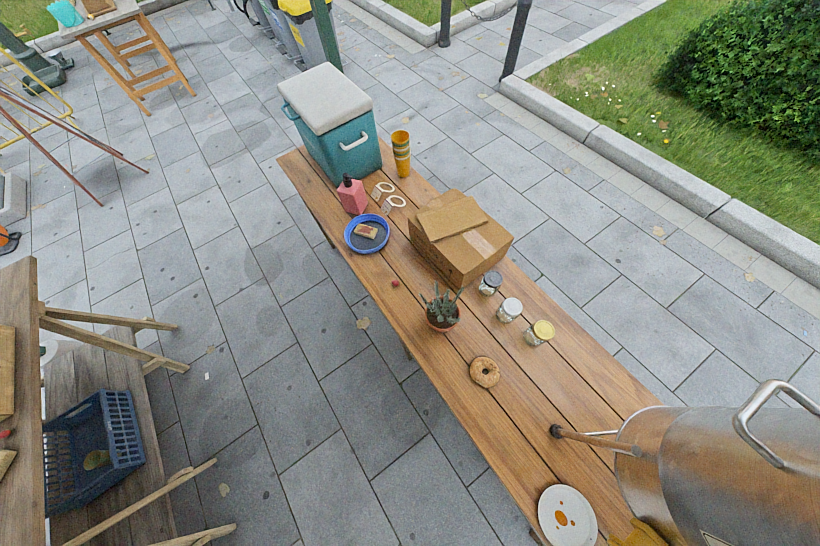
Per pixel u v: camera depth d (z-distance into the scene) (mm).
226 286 1965
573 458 709
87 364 1504
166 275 2053
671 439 435
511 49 2485
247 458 1472
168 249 2163
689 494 379
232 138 2726
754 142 1948
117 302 1984
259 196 2337
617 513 655
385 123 2625
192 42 3753
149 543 1130
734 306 1605
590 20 3128
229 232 2187
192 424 1572
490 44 3084
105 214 2400
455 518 1288
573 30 3065
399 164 1130
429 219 907
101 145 2375
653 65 2458
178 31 3948
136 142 2834
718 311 1600
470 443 1416
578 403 763
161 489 1127
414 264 1004
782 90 1774
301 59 3193
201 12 4180
